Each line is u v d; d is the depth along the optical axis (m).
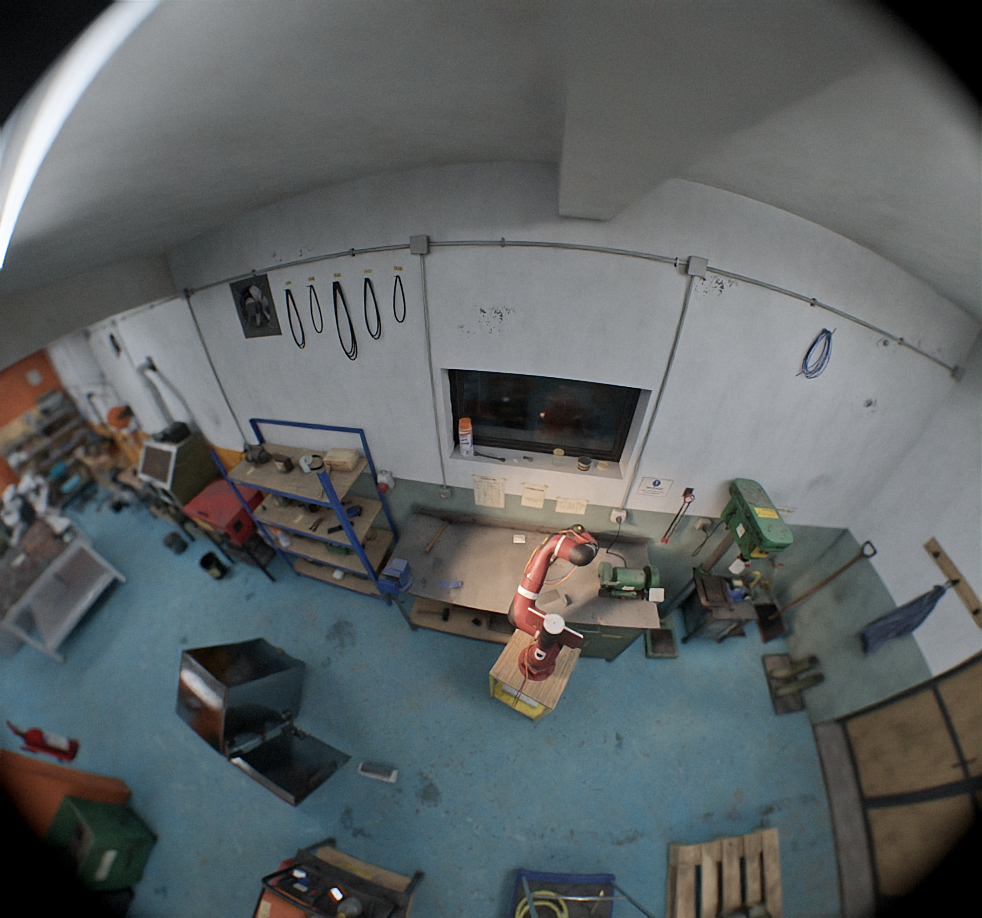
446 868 0.952
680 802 1.191
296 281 1.293
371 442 1.913
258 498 2.302
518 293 1.218
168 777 0.924
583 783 1.392
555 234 1.038
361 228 1.107
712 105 0.140
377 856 0.960
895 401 0.998
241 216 1.066
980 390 0.588
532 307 1.246
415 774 1.427
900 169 0.190
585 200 0.657
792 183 0.502
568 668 1.406
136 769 0.843
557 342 1.326
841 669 1.310
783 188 0.560
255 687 1.275
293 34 0.158
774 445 1.389
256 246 1.175
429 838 1.098
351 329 1.409
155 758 0.983
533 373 1.442
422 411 1.693
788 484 1.519
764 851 0.713
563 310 1.230
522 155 0.812
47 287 0.541
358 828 1.083
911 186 0.206
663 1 0.054
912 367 0.857
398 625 2.330
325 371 1.625
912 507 1.065
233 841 0.776
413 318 1.360
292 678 1.600
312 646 2.077
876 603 1.203
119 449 2.911
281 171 0.676
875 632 1.069
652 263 1.030
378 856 0.961
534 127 0.579
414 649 2.173
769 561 1.984
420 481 2.055
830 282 0.830
